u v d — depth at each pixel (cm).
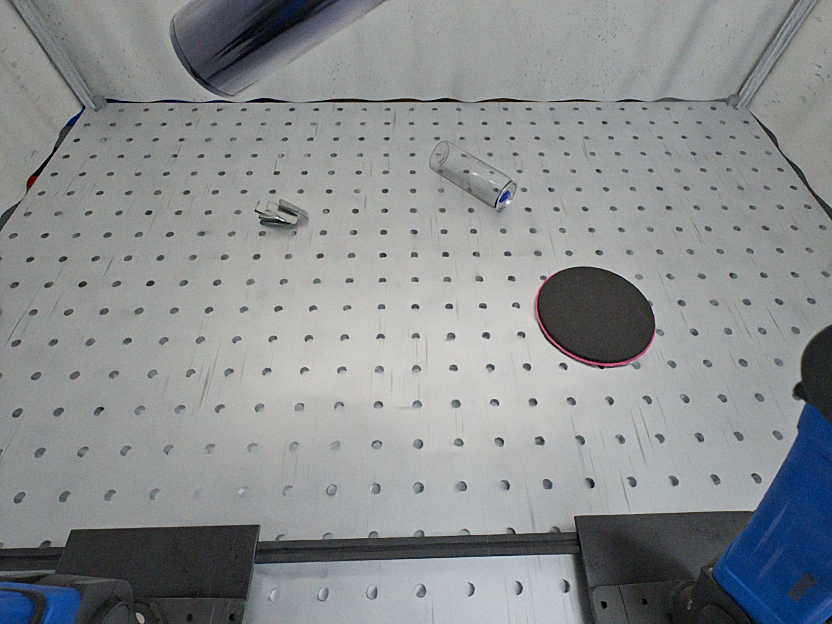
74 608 28.5
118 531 44.9
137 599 40.9
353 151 83.5
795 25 80.2
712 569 31.7
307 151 83.3
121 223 72.4
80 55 84.7
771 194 78.2
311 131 86.8
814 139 78.7
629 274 67.7
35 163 79.1
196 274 66.7
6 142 73.8
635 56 86.2
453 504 49.1
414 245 70.5
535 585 44.9
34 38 79.0
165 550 44.0
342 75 89.2
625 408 55.6
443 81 90.8
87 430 53.3
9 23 74.6
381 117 89.7
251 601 43.9
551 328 60.7
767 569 27.1
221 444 52.5
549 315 61.9
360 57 85.9
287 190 77.3
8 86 74.0
